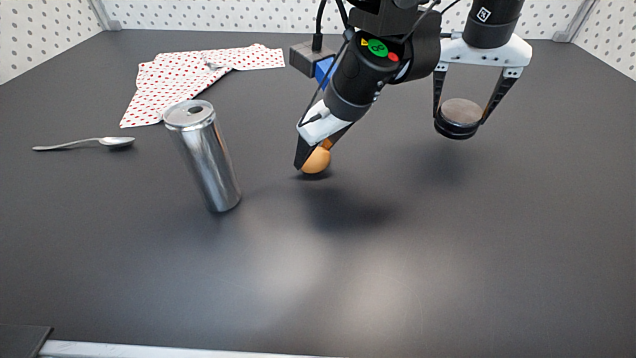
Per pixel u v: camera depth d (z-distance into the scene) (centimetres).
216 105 62.5
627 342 29.2
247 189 44.4
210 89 67.8
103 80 70.7
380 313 31.1
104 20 95.0
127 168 47.6
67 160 49.0
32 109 60.7
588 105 63.7
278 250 36.6
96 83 69.5
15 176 46.0
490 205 42.4
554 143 53.5
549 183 45.8
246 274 34.3
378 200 42.9
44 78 71.3
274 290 32.9
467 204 42.5
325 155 44.8
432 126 57.3
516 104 63.8
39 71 74.1
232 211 41.2
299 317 30.8
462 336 29.5
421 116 59.9
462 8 89.5
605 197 43.7
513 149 52.1
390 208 41.8
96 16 94.2
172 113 31.9
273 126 56.8
